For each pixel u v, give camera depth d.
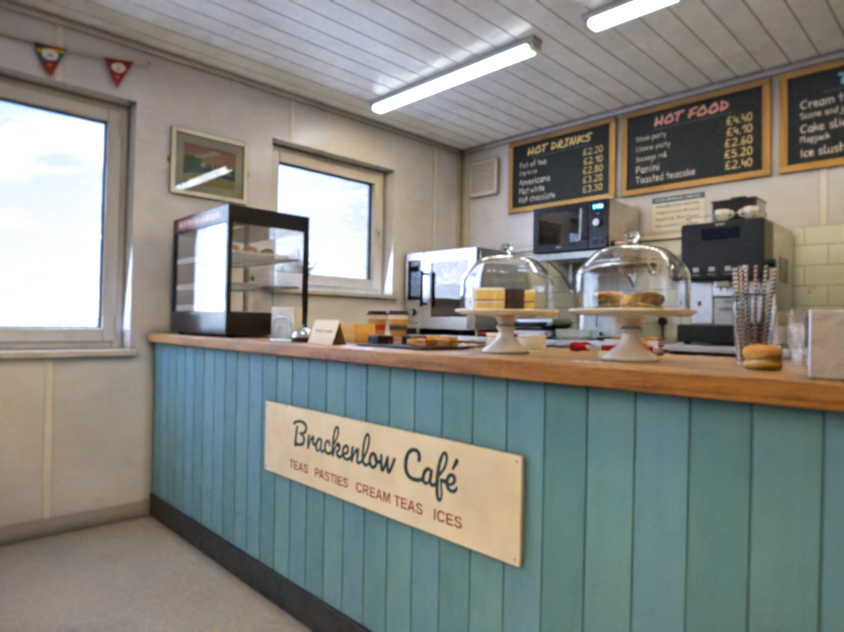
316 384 1.824
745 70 2.954
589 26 2.450
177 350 2.638
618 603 1.085
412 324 3.947
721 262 2.584
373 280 3.967
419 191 4.150
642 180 3.411
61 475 2.574
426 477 1.445
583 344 1.691
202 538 2.394
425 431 1.468
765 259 2.479
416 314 3.921
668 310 1.177
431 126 3.926
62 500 2.577
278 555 1.968
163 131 2.883
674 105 3.272
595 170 3.634
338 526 1.725
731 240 2.556
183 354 2.587
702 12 2.418
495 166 4.186
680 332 2.661
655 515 1.039
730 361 1.337
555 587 1.185
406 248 4.063
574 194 3.739
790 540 0.885
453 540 1.375
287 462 1.915
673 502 1.017
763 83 2.941
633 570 1.066
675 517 1.013
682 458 1.007
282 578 1.936
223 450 2.283
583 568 1.141
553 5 2.399
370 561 1.614
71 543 2.452
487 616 1.311
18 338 2.530
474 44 2.755
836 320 0.871
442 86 3.104
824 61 2.759
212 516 2.343
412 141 4.098
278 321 2.233
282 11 2.486
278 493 1.976
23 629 1.760
